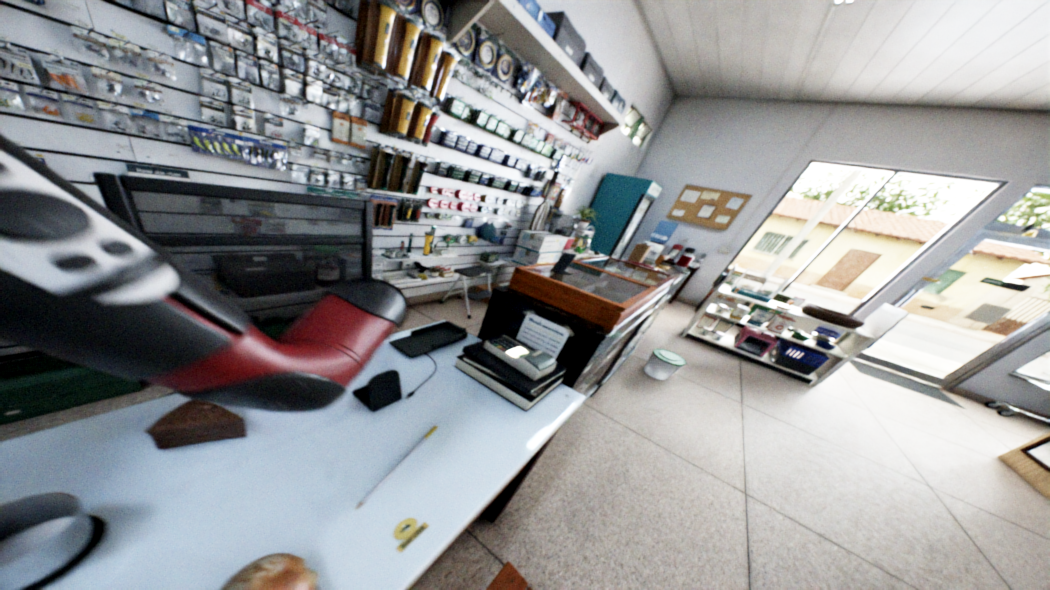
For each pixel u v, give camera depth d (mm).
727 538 1197
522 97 2162
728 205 4167
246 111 1195
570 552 1026
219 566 357
